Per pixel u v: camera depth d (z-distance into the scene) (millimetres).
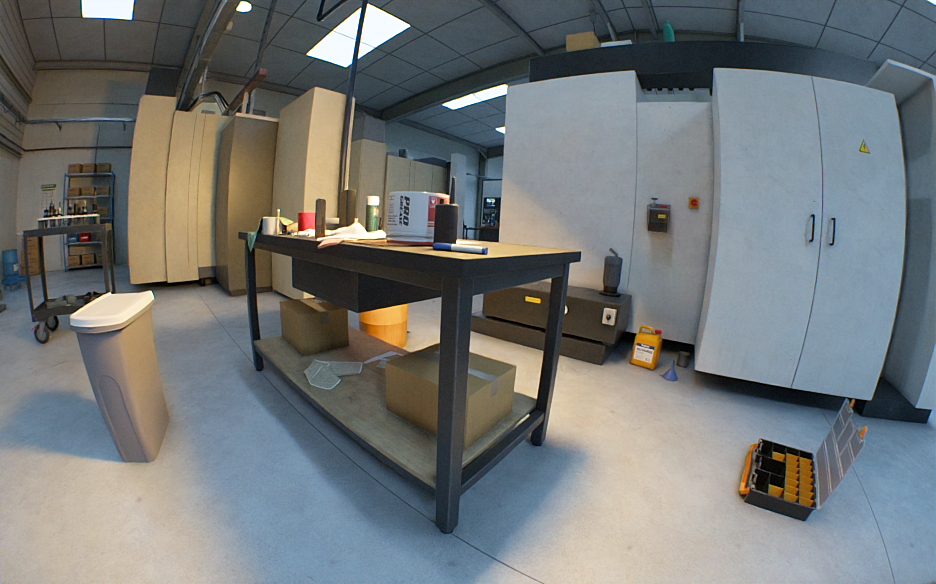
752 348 1437
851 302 1027
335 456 1101
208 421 1119
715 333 1579
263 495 818
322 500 864
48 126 2644
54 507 306
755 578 442
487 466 910
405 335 2346
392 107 9210
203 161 3354
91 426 754
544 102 2698
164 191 3032
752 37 3528
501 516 879
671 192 2159
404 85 7875
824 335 1145
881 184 824
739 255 1467
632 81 2201
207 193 3489
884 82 724
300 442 1144
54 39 1651
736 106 1352
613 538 751
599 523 822
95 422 790
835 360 1090
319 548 673
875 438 739
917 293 805
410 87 8021
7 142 1574
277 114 7324
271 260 3612
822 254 1142
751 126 1320
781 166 1247
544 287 2536
